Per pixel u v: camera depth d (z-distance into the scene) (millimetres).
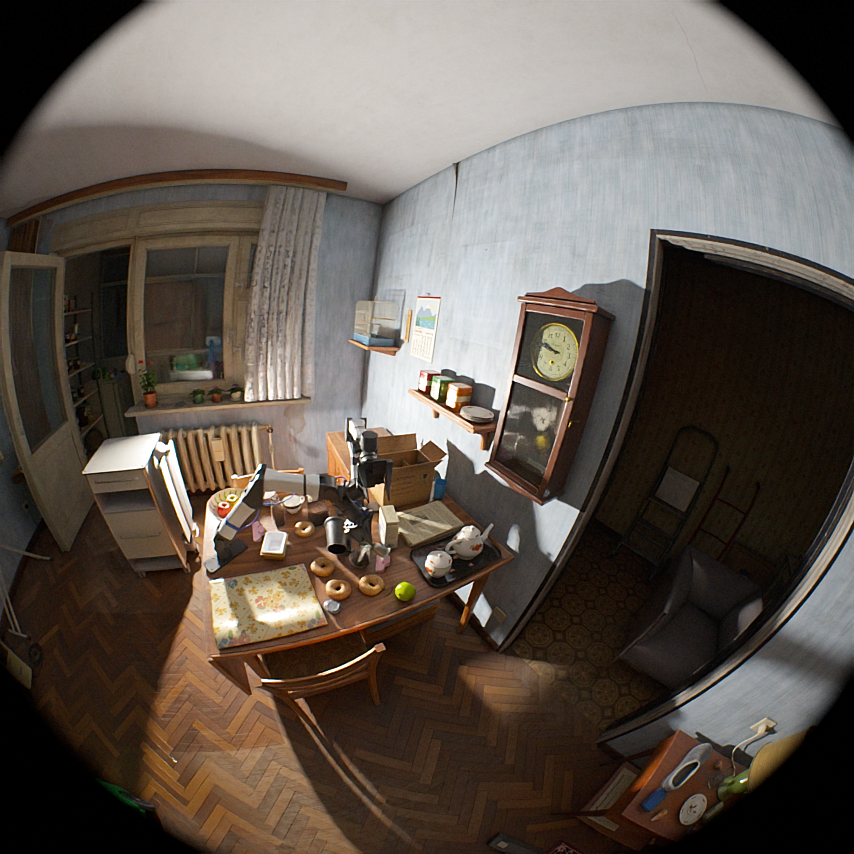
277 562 876
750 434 1198
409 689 972
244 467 2162
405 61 459
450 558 963
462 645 1262
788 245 218
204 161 906
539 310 815
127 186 696
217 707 564
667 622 770
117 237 953
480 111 729
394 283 1913
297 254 1641
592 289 775
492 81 530
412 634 1308
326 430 2505
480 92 605
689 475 1646
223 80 350
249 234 1660
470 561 1051
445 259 1403
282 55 333
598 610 1462
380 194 1799
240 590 705
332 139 990
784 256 240
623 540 1893
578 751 548
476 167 1108
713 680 301
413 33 320
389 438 1433
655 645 778
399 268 1839
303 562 911
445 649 1230
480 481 1311
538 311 818
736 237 349
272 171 1262
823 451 607
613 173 597
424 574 961
